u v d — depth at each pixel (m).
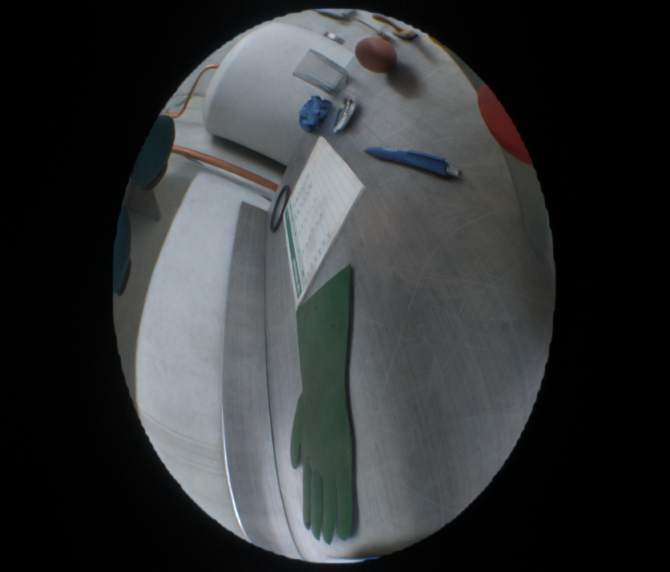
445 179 0.136
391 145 0.196
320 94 0.513
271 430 0.292
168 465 0.139
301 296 0.281
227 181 0.586
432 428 0.109
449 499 0.076
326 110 0.379
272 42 0.373
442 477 0.089
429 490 0.092
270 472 0.248
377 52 0.182
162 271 0.314
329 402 0.192
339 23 0.805
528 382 0.061
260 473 0.239
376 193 0.202
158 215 0.348
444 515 0.070
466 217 0.118
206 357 0.303
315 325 0.235
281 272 0.376
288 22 0.718
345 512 0.133
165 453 0.153
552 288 0.053
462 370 0.104
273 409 0.301
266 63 0.408
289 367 0.280
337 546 0.125
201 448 0.214
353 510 0.134
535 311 0.067
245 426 0.270
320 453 0.182
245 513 0.179
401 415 0.131
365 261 0.197
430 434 0.109
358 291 0.197
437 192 0.142
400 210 0.172
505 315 0.087
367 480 0.135
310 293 0.271
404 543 0.077
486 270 0.102
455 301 0.118
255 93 0.461
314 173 0.339
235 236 0.470
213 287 0.381
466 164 0.121
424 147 0.158
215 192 0.526
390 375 0.148
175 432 0.196
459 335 0.111
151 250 0.310
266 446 0.271
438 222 0.138
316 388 0.212
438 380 0.115
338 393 0.185
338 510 0.140
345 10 0.621
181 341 0.284
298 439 0.219
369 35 0.901
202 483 0.176
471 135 0.116
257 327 0.383
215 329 0.340
